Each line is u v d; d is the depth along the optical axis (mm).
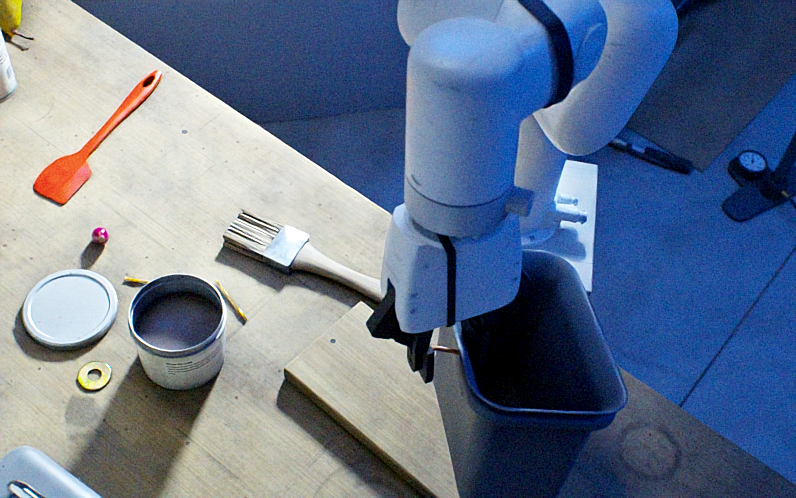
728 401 2185
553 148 1236
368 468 1059
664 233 2446
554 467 873
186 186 1262
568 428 822
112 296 1148
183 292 1107
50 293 1148
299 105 2541
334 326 1135
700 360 2241
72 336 1117
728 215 2488
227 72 2404
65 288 1153
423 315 785
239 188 1266
